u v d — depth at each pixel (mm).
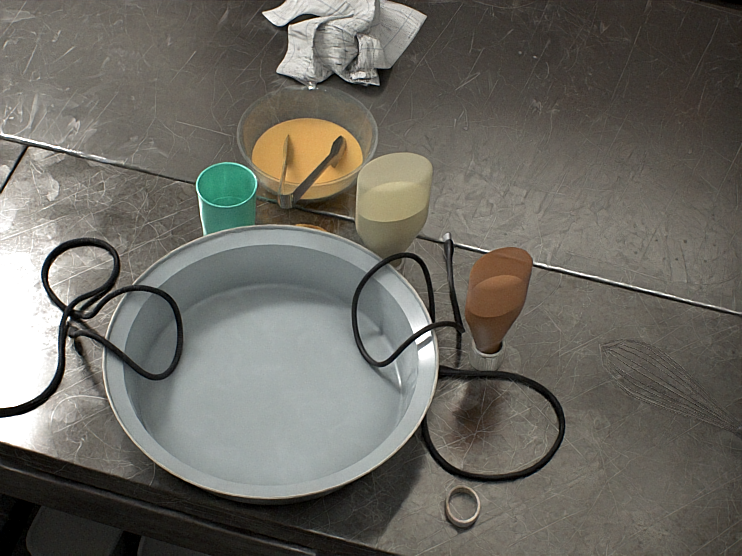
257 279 1828
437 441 1709
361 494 1661
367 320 1807
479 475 1674
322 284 1823
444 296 1842
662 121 2052
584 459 1701
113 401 1636
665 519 1654
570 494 1671
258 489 1579
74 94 2038
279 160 1922
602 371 1780
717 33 2176
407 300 1745
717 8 2213
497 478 1674
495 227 1916
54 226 1887
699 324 1830
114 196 1923
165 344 1774
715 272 1884
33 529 2091
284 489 1580
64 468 1682
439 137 2012
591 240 1909
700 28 2181
